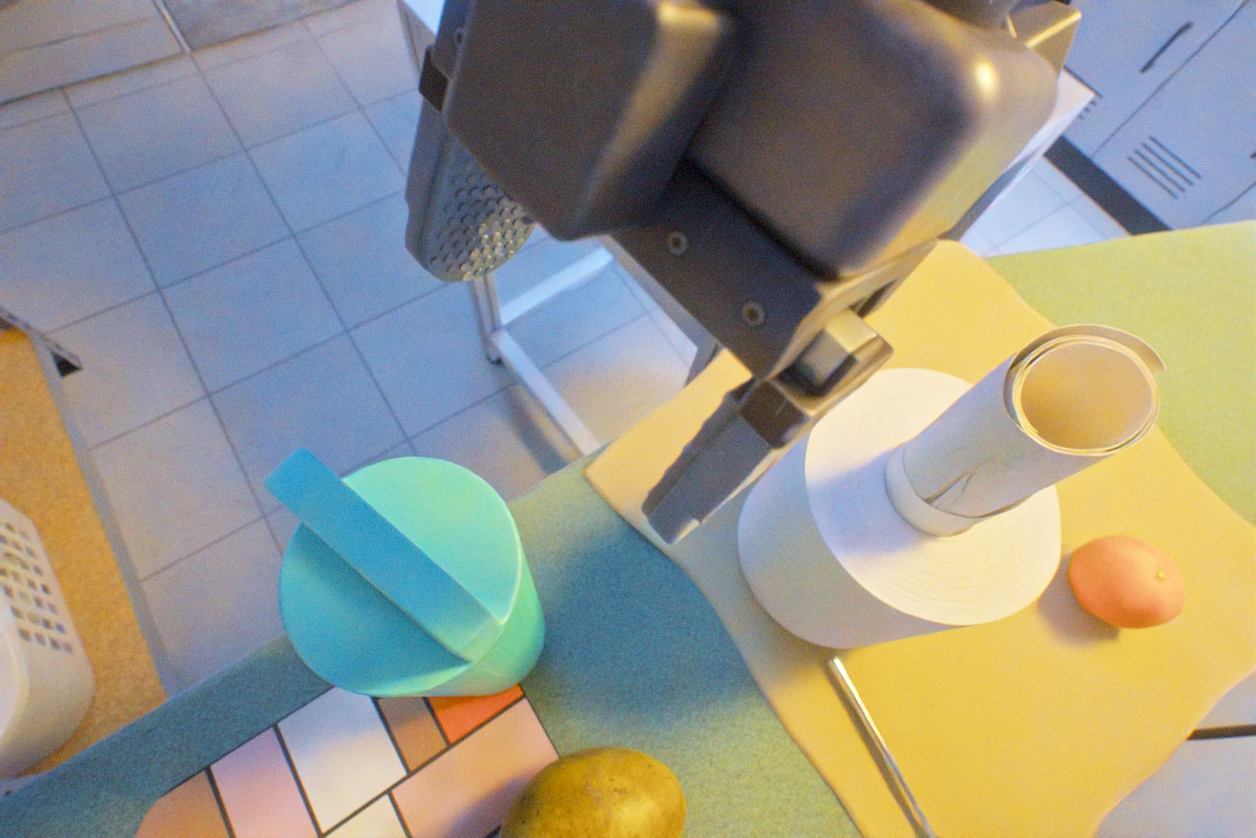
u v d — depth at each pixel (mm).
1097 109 1685
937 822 389
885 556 307
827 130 88
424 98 147
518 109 93
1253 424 526
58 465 1140
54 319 1399
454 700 388
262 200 1574
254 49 1773
